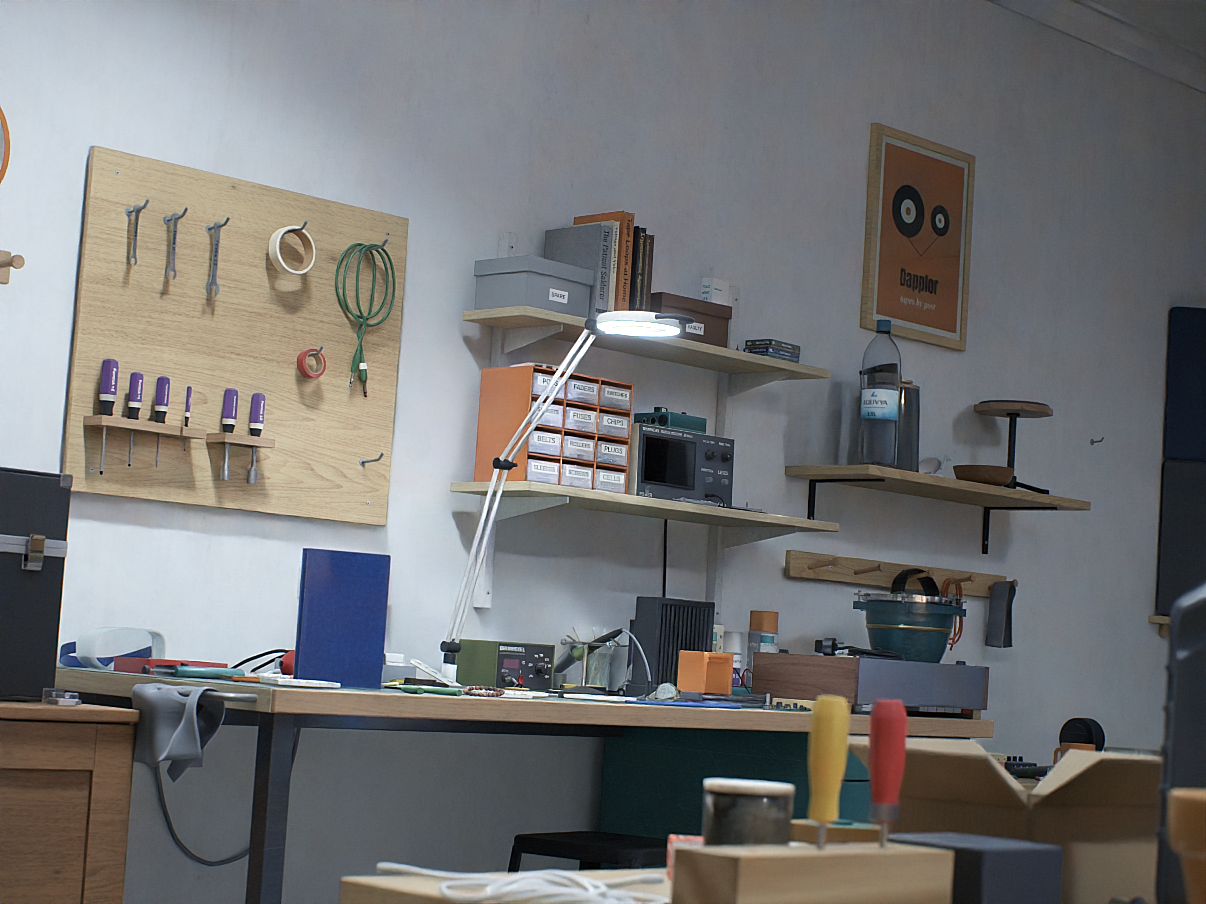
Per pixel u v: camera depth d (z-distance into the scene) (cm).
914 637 499.7
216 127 411.1
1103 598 612.4
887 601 501.7
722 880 174.9
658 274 492.2
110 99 395.4
